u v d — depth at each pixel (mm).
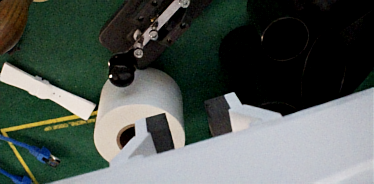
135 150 155
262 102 300
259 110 158
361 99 130
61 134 468
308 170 107
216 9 375
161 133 167
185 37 393
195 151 129
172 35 352
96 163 501
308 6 371
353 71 419
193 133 473
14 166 503
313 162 109
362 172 103
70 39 389
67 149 484
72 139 474
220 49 394
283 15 312
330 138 116
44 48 394
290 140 121
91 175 131
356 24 384
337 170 103
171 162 127
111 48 386
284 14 313
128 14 361
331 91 368
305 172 106
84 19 376
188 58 408
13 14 227
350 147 110
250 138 127
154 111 369
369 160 103
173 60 409
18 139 472
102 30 375
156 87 389
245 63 342
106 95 395
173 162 126
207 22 383
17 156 490
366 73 397
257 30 334
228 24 385
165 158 129
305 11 370
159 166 126
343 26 363
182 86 430
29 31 380
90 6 368
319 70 397
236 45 368
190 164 123
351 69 419
